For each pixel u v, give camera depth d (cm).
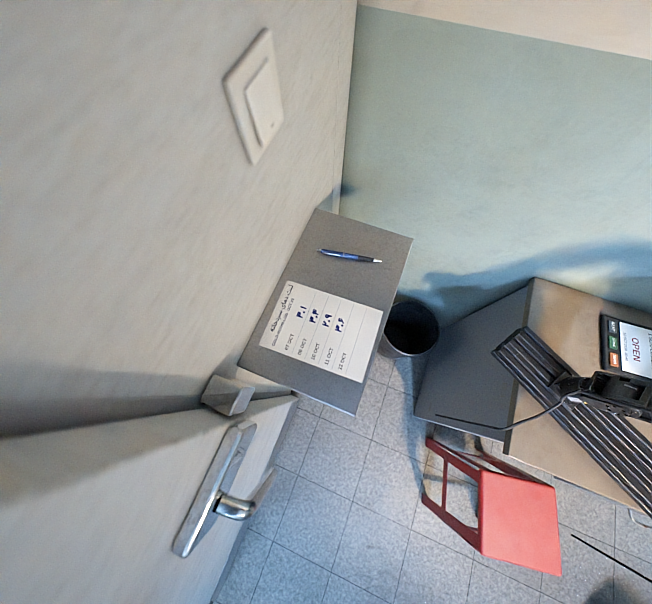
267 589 112.3
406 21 39.6
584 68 37.0
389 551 115.8
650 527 95.2
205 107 19.9
